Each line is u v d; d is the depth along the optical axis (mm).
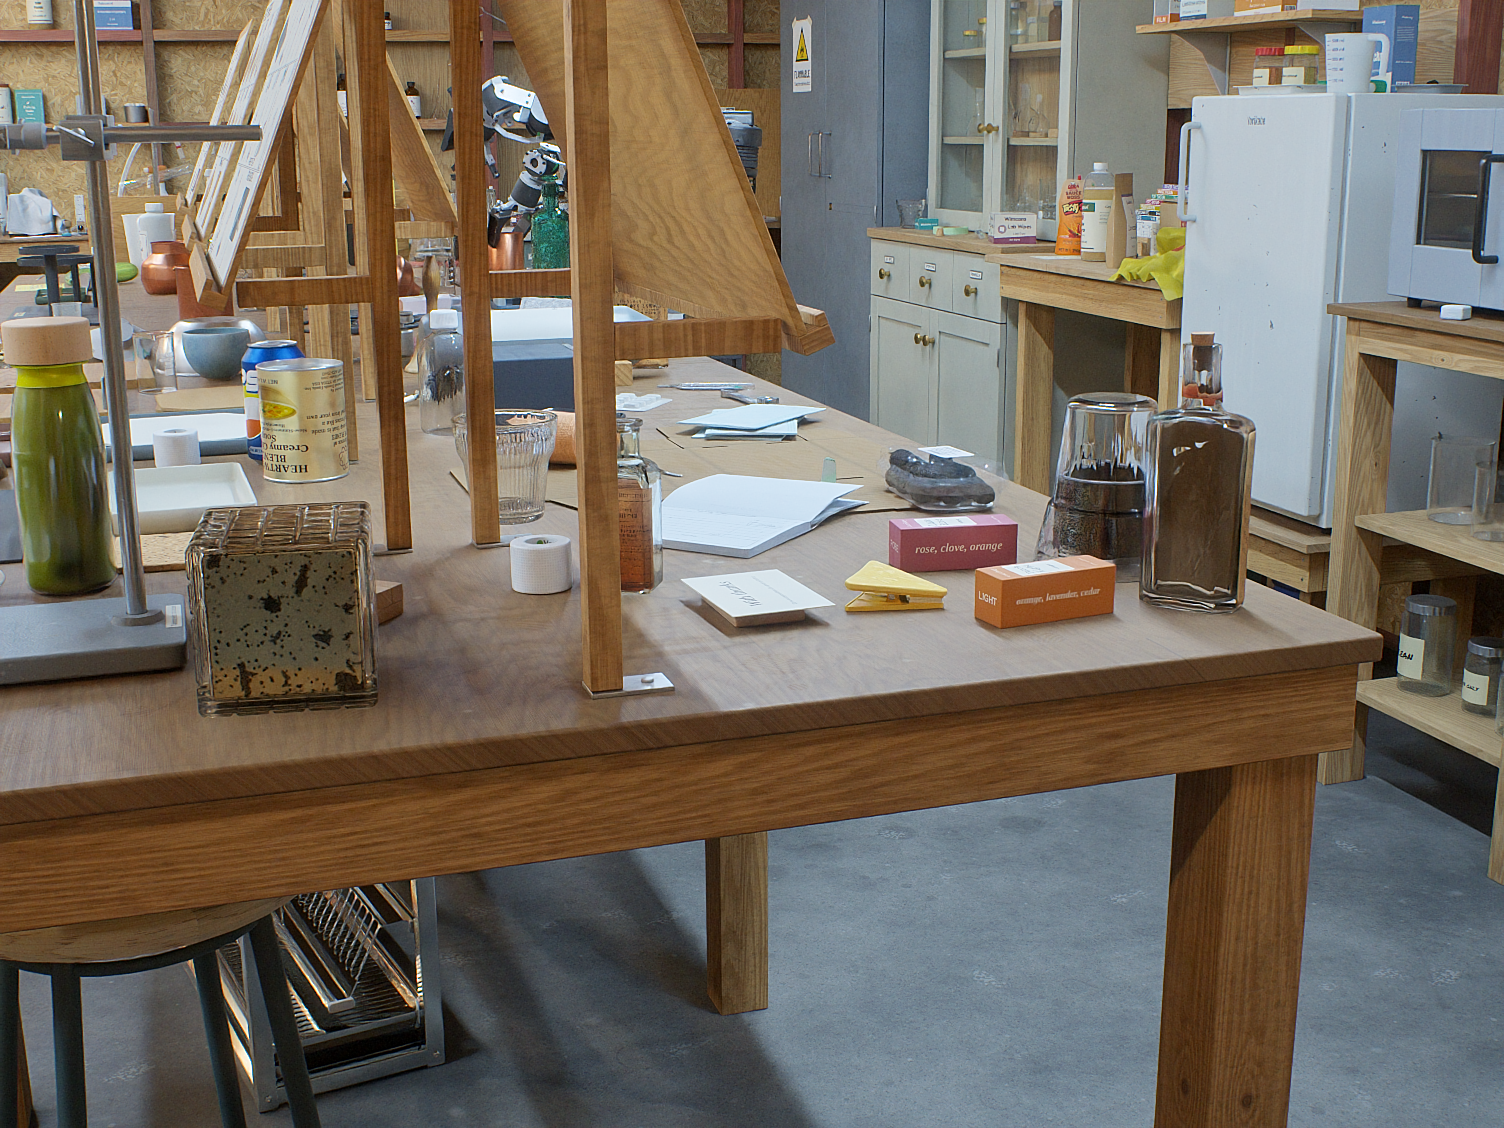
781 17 6145
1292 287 3341
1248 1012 1210
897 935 2666
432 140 6586
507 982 2524
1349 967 2548
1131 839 3019
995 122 4987
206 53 6258
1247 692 1127
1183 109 4746
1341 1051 2315
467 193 1325
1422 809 3137
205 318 2470
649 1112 2187
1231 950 1192
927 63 5417
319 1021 2272
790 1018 2418
